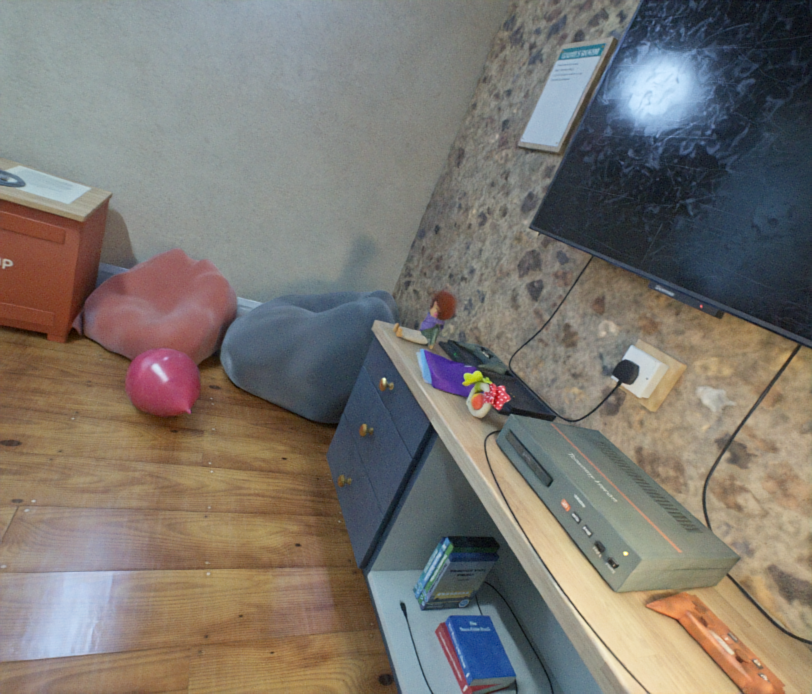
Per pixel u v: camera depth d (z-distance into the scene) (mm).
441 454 958
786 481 763
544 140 1470
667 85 957
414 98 1958
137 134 1699
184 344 1604
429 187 2166
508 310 1489
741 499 814
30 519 960
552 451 756
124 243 1854
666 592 650
